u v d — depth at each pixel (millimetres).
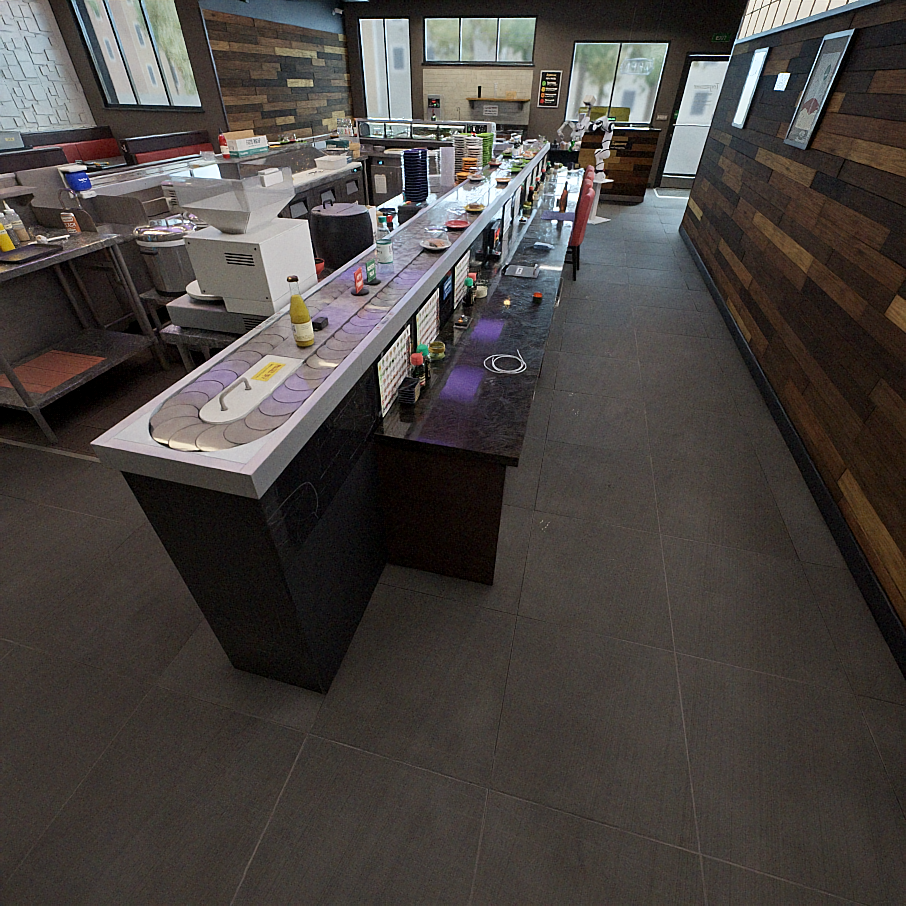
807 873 1269
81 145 6724
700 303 4562
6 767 1435
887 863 1287
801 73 3507
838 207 2688
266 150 4696
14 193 2684
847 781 1438
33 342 3050
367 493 1683
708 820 1357
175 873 1250
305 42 8069
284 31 7505
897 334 2035
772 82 4081
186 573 1322
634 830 1337
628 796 1400
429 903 1212
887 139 2334
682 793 1408
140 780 1414
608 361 3584
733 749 1503
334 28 8837
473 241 2699
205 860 1272
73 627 1802
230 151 4360
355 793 1396
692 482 2508
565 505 2359
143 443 1019
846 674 1701
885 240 2225
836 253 2627
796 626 1848
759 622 1860
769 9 4312
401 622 1837
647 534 2214
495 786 1415
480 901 1216
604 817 1359
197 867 1260
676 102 8660
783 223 3374
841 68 2894
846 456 2239
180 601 1897
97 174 3672
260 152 4620
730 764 1469
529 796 1397
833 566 2082
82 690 1618
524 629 1821
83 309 3331
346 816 1352
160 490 1096
